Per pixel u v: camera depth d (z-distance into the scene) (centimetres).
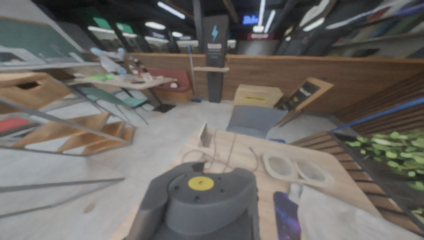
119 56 109.2
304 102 100.5
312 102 151.9
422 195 31.1
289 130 137.4
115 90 244.5
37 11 153.8
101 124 83.8
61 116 155.9
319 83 89.5
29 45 156.5
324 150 47.4
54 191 71.9
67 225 57.9
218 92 179.7
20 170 84.1
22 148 63.9
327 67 108.9
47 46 170.1
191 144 39.0
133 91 266.6
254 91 126.4
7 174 81.1
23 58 141.1
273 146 39.0
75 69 177.9
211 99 203.3
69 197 69.1
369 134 110.7
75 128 76.7
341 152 40.9
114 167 87.9
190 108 188.2
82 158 94.8
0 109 45.2
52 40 172.4
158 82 124.3
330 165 32.6
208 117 162.1
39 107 52.1
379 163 40.4
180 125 142.2
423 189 25.9
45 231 55.8
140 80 129.1
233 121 74.4
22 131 109.2
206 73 161.3
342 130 139.2
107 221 59.6
